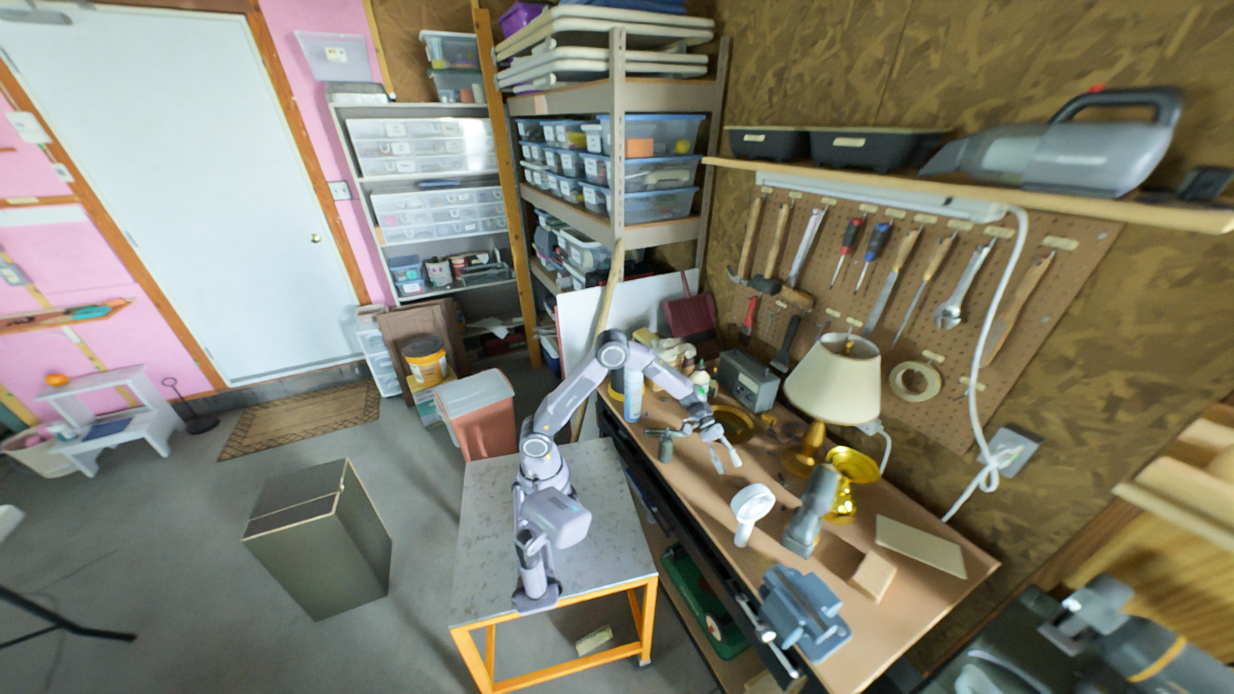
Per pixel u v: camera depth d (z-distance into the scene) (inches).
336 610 63.55
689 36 52.25
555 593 23.39
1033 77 29.96
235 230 92.26
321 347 112.95
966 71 33.28
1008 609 35.94
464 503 51.05
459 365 117.10
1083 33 27.37
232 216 90.84
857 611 34.47
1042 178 25.44
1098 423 31.39
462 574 43.07
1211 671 25.28
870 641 32.49
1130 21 25.58
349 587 62.09
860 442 51.35
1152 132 21.77
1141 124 22.29
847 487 41.04
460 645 40.93
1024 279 31.30
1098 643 29.20
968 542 39.97
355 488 63.17
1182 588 31.71
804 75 45.98
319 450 96.48
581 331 64.41
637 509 72.29
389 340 103.28
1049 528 35.85
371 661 58.73
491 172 101.03
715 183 63.65
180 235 88.42
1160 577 32.64
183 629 62.62
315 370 115.14
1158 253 26.82
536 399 113.45
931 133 32.44
